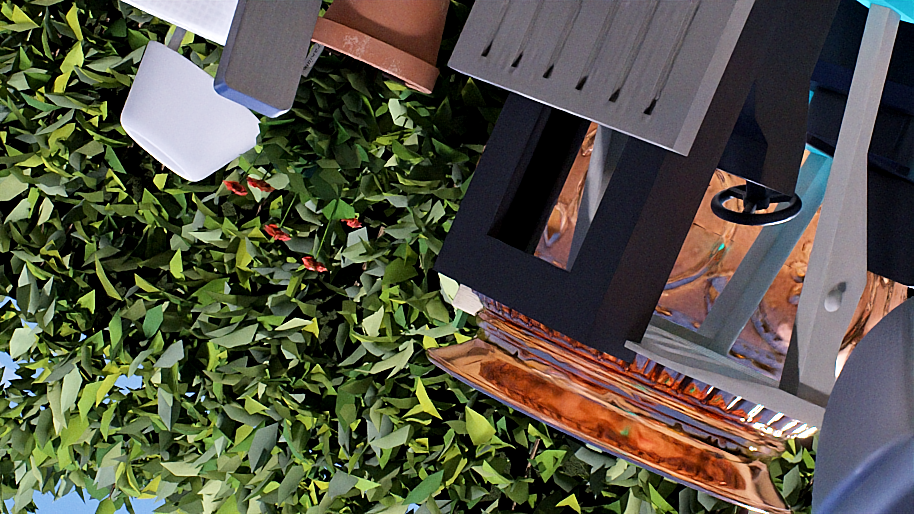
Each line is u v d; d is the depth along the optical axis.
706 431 0.576
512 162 0.301
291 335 2.957
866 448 0.222
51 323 3.142
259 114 3.190
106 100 3.409
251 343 3.013
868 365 0.234
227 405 3.001
